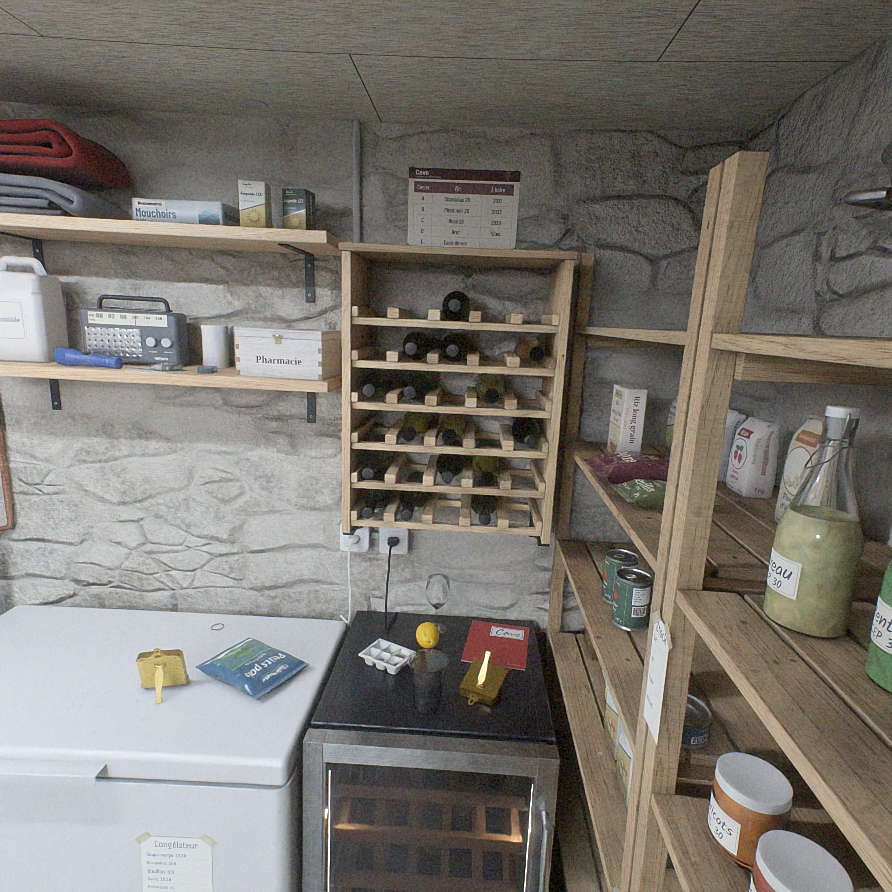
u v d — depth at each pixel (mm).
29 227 1386
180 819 1243
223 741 1252
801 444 956
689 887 678
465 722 1350
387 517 1518
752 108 1367
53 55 1267
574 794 1610
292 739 1265
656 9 961
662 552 794
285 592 1861
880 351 398
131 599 1889
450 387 1695
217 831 1246
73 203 1390
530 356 1368
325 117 1535
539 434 1560
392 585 1840
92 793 1238
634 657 1123
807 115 1252
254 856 1256
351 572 1836
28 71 1366
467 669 1551
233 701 1377
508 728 1337
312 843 1331
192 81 1350
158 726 1291
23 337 1519
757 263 1420
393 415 1721
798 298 1234
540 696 1455
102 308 1608
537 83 1259
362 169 1579
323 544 1820
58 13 1084
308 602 1865
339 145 1569
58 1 1042
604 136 1536
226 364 1632
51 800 1245
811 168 1221
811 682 559
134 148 1595
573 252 1345
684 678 769
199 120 1572
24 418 1773
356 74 1256
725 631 643
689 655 761
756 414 1380
